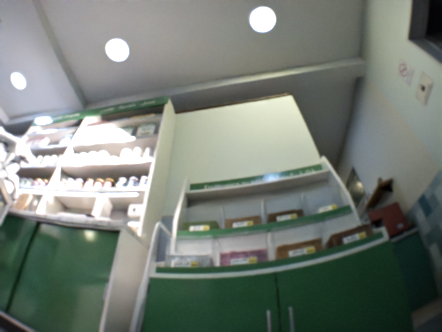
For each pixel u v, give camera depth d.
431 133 1.434
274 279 0.743
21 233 1.164
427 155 1.487
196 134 2.387
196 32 2.739
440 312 0.378
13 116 3.739
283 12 2.521
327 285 0.641
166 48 2.876
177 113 2.745
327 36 2.631
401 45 1.770
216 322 0.643
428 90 1.446
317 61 2.842
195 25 2.689
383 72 2.215
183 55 2.920
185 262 0.939
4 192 1.163
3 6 2.525
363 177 2.936
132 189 1.597
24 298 0.783
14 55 2.985
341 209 1.121
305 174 1.536
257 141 2.106
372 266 0.620
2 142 1.391
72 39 2.836
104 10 2.611
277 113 2.341
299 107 3.282
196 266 0.911
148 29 2.741
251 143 2.105
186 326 0.646
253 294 0.713
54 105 3.504
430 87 1.412
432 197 1.338
